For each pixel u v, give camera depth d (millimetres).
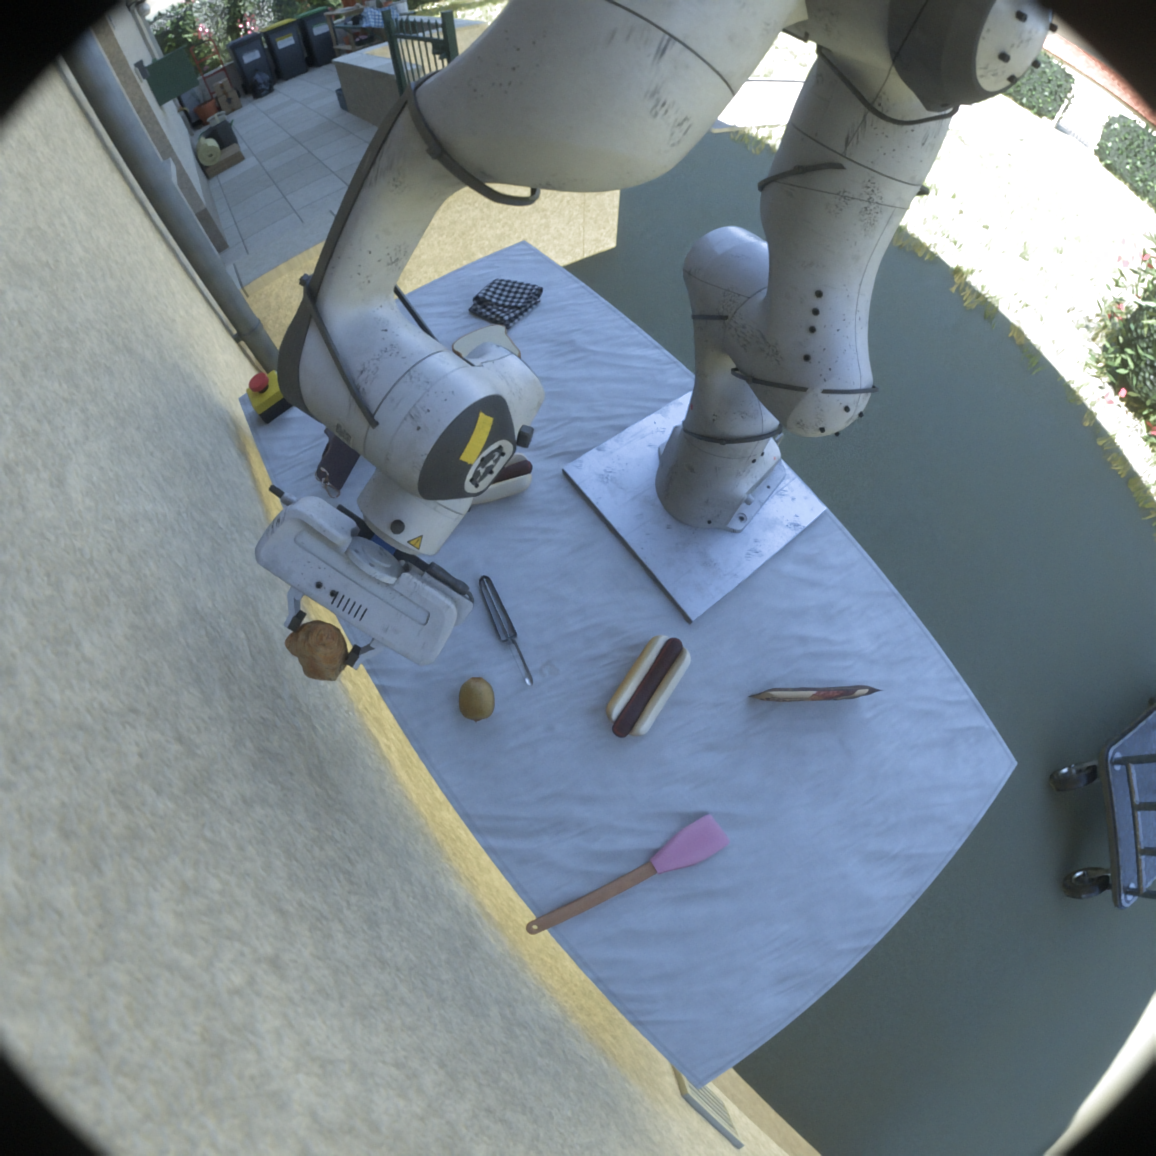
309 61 3980
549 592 687
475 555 704
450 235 1525
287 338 257
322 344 258
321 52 3808
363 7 2935
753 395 492
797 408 367
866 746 615
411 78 2078
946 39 84
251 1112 115
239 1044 144
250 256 1234
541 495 735
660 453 735
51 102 265
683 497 670
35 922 93
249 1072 134
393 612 424
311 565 391
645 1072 547
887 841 569
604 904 554
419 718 629
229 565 510
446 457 280
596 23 101
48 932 96
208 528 498
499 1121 244
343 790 466
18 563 179
